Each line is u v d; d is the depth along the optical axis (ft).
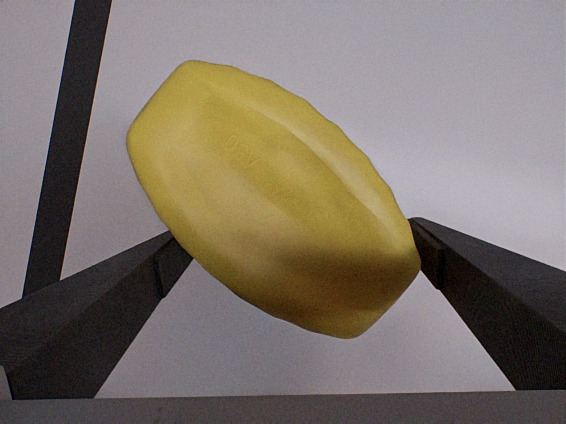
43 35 0.985
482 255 0.298
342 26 0.936
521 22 0.909
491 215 0.944
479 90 0.925
